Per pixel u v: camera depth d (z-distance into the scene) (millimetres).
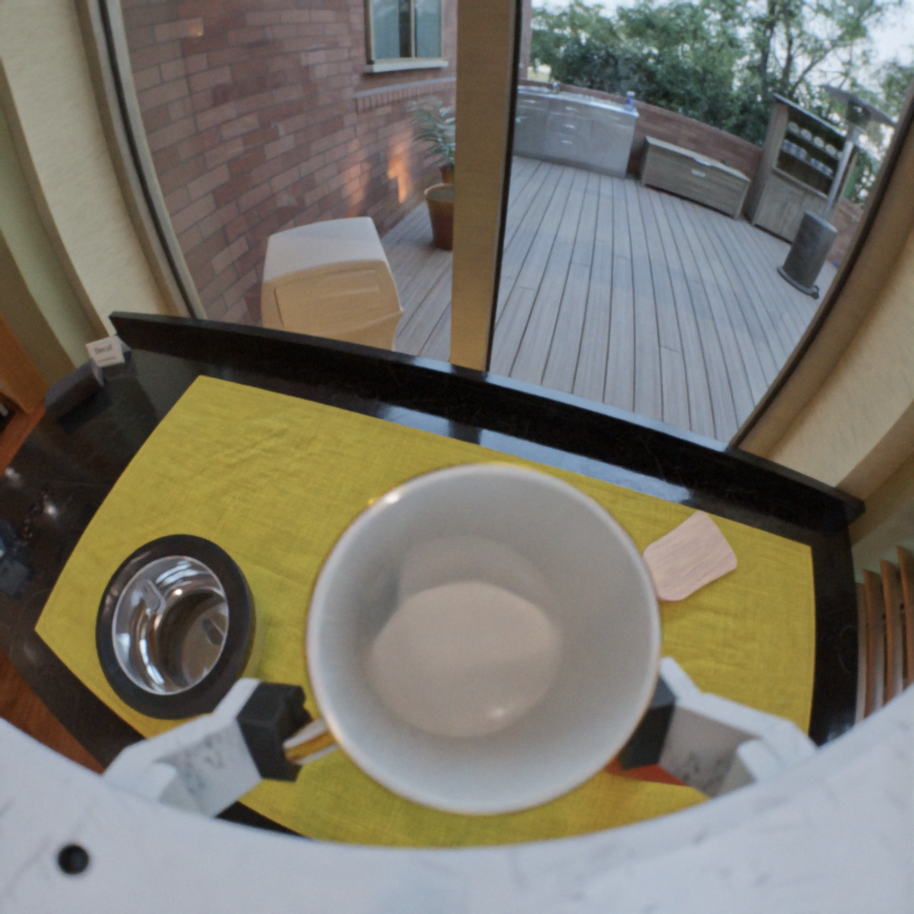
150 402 560
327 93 1478
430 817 285
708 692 334
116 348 606
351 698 75
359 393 557
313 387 565
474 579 120
